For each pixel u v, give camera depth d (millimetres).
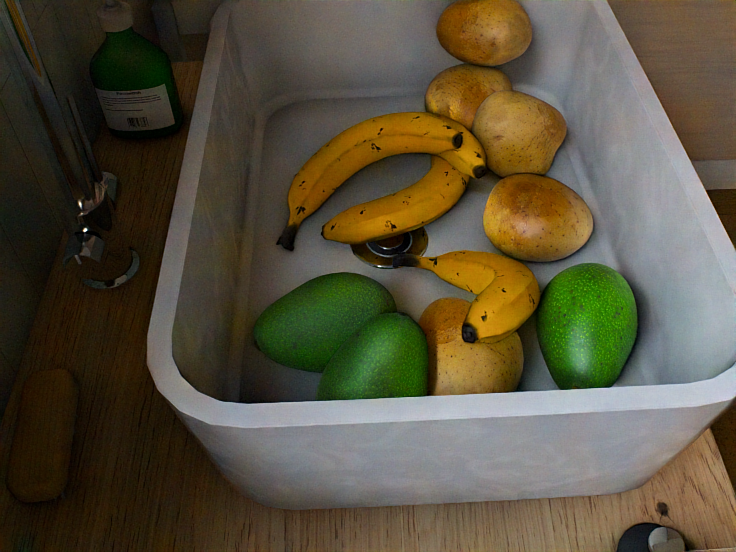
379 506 475
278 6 677
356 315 472
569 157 670
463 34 634
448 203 600
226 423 366
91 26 737
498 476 434
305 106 731
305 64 721
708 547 451
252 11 668
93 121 735
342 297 474
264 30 687
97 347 565
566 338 468
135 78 681
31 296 580
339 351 445
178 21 857
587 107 648
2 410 524
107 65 675
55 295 602
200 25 862
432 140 577
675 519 464
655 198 515
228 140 588
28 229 580
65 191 539
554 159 668
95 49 747
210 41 606
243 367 524
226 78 603
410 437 382
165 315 413
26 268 573
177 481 490
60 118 498
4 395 528
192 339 442
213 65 581
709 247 442
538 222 541
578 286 479
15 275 554
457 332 467
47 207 618
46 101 481
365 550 456
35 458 465
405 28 698
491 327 432
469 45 636
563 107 711
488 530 463
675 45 1482
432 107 661
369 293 483
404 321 435
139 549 459
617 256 579
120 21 648
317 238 608
